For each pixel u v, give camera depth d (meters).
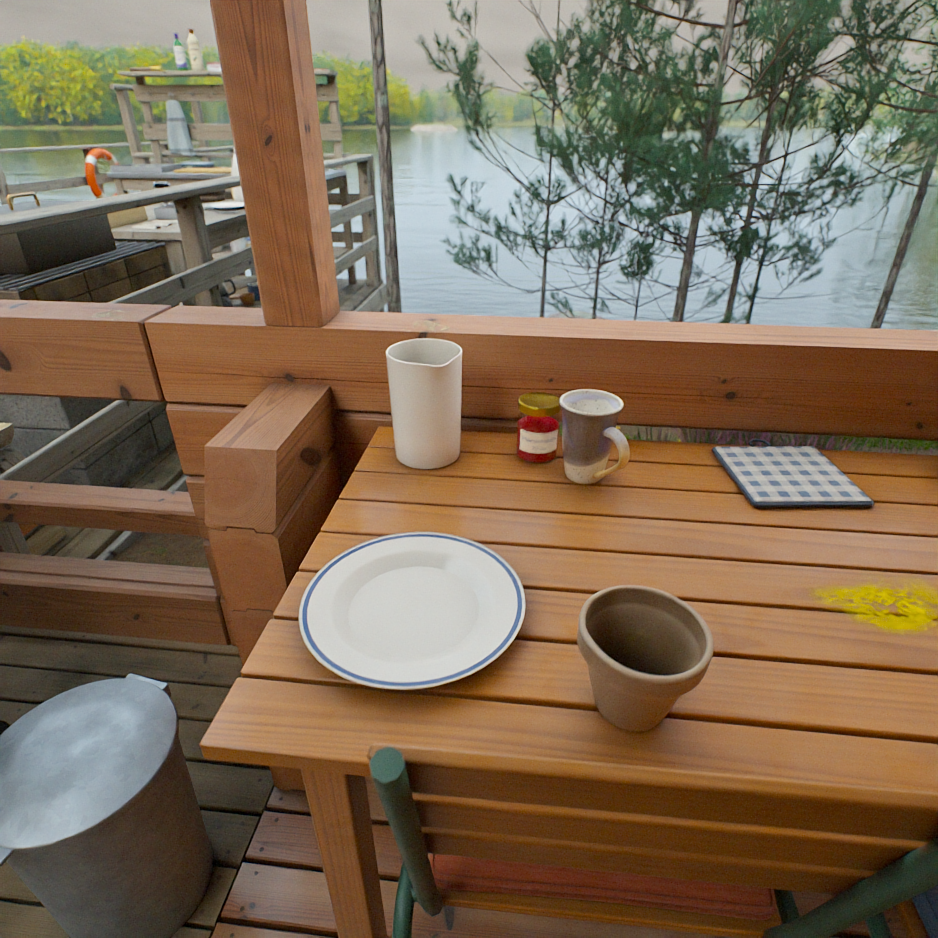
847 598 0.704
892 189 3.947
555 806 0.426
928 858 0.393
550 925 1.039
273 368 1.106
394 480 0.935
